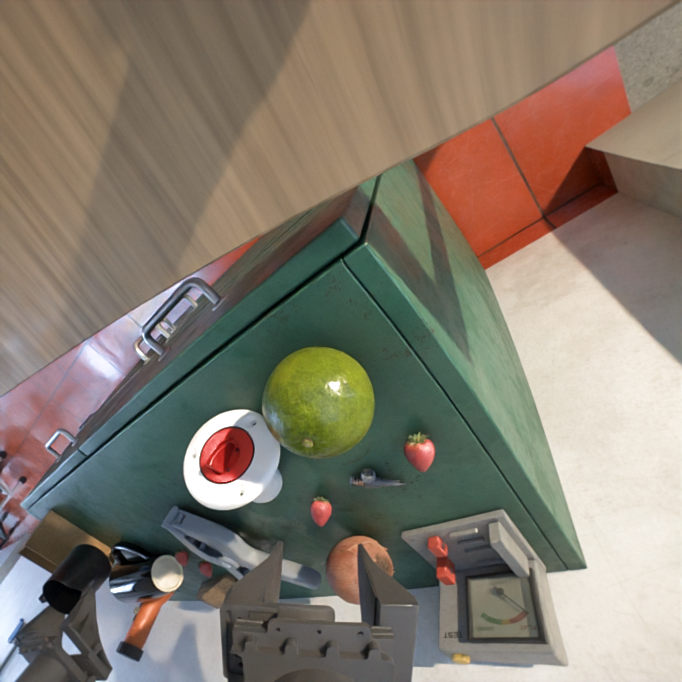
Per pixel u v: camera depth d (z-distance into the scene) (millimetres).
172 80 172
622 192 695
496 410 284
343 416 214
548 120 738
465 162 835
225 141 186
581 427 451
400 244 271
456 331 287
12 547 4719
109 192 223
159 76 172
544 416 506
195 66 165
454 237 647
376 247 218
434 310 259
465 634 342
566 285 645
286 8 143
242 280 375
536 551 349
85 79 181
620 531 347
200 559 617
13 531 4625
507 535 323
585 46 128
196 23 154
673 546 313
